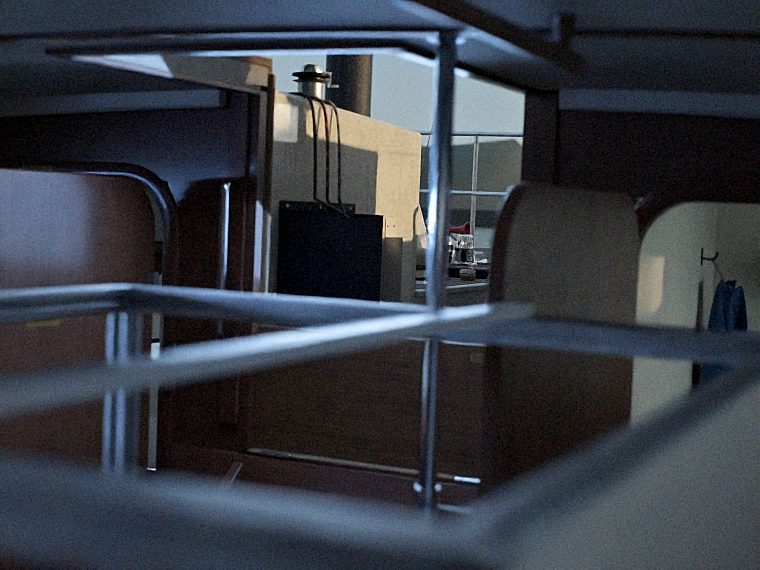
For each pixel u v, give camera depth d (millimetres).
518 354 1931
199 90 3035
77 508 596
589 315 2280
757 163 2533
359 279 3652
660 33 1724
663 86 2466
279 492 2975
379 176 4002
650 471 710
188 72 2732
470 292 4799
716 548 929
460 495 2798
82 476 626
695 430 838
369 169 3933
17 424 2682
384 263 4069
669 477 759
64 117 3258
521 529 554
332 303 1829
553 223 2049
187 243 3113
